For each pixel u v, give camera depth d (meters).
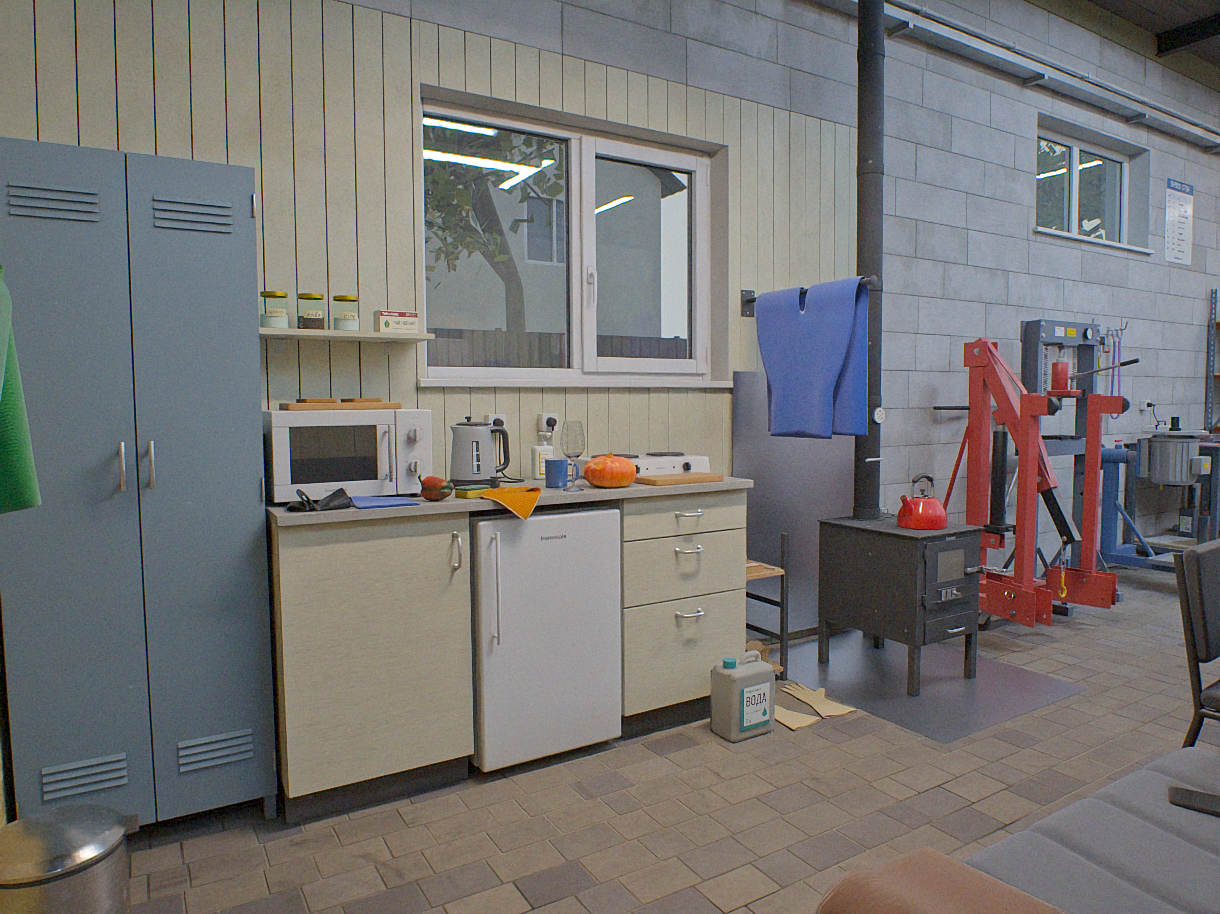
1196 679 1.863
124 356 1.947
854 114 3.898
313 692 2.141
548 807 2.276
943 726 2.807
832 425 3.225
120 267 1.932
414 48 2.758
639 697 2.704
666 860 2.006
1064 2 4.800
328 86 2.618
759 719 2.735
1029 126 4.665
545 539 2.465
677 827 2.164
